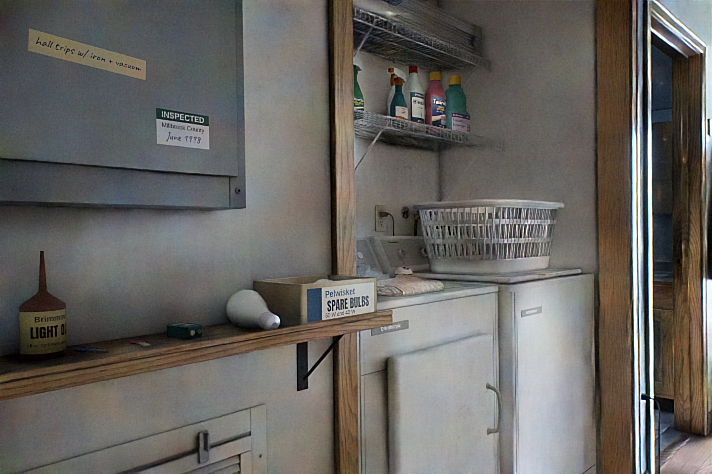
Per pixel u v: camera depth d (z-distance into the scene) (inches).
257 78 37.63
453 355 63.29
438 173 113.79
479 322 70.49
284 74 39.28
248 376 37.07
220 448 35.03
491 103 105.57
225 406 35.82
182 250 33.69
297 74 40.12
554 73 97.11
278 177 38.88
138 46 27.58
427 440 59.79
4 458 27.09
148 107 27.92
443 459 61.86
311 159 41.05
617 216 89.62
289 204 39.57
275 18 38.73
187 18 29.46
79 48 25.61
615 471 90.60
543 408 79.43
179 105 29.12
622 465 89.84
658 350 132.72
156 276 32.52
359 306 36.81
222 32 30.97
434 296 63.52
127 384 31.31
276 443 38.72
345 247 42.82
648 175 92.88
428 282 66.06
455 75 101.62
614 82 89.62
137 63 27.52
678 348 121.64
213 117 30.54
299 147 40.24
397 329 58.98
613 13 89.59
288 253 39.50
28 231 27.81
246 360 36.96
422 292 64.58
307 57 40.80
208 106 30.33
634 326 88.53
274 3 38.67
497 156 104.89
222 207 31.51
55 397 28.68
